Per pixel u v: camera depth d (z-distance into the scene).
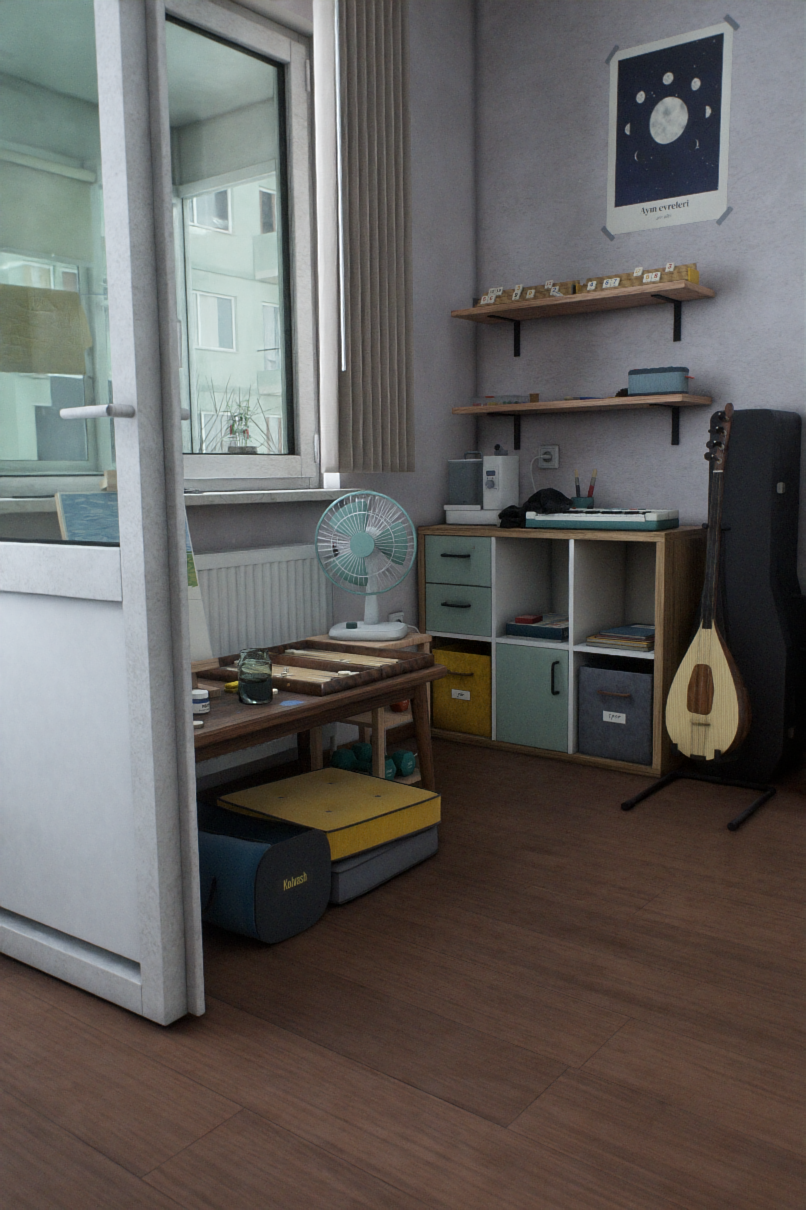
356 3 2.980
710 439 3.049
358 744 3.067
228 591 2.782
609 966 1.956
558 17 3.515
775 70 3.101
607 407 3.415
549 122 3.577
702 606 2.896
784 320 3.162
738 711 2.811
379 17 3.040
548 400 3.695
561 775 3.191
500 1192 1.346
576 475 3.578
